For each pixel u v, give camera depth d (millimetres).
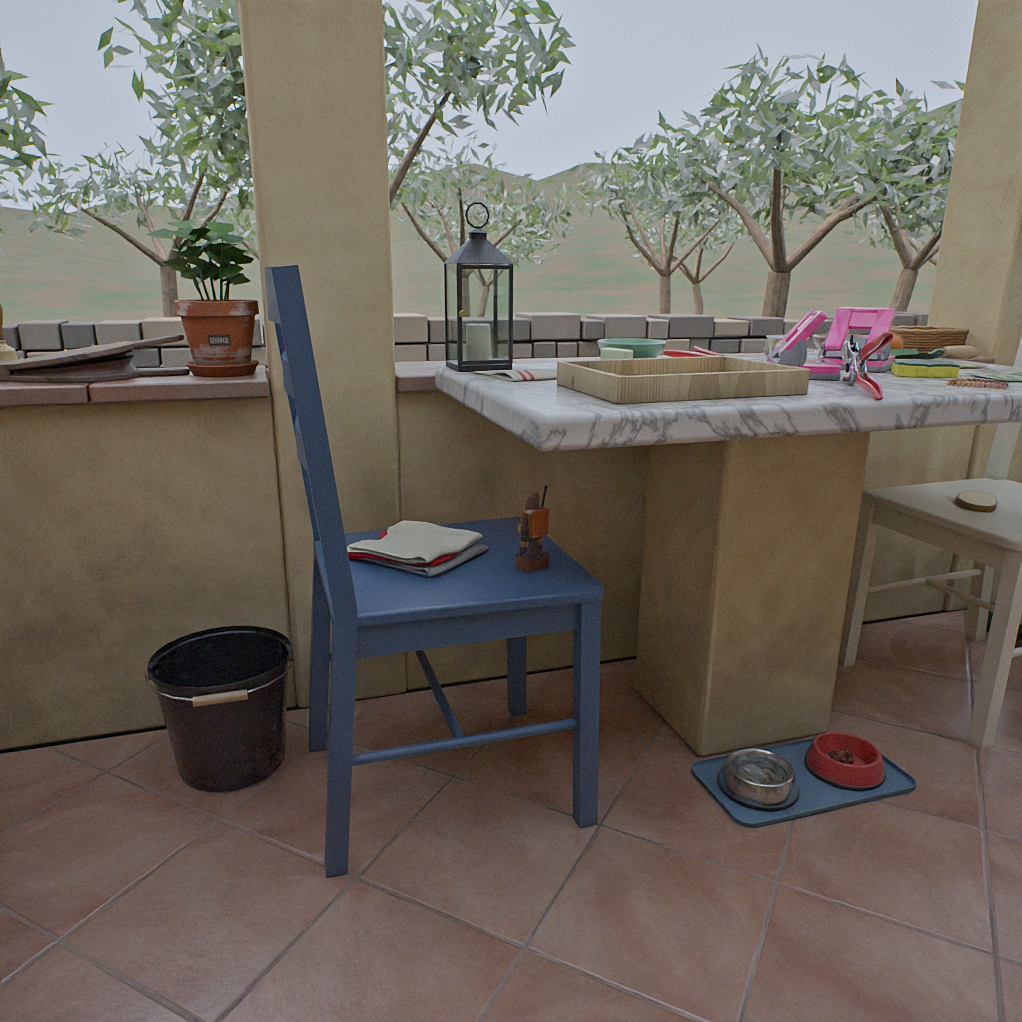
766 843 1371
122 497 1553
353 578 1315
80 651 1611
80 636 1603
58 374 1479
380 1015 1047
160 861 1319
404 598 1235
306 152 1467
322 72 1439
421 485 1733
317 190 1491
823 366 1430
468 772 1561
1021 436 2214
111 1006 1058
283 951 1145
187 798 1478
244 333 1588
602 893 1257
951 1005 1068
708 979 1105
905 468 2138
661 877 1292
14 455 1474
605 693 1860
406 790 1505
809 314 1488
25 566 1534
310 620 1727
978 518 1669
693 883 1279
